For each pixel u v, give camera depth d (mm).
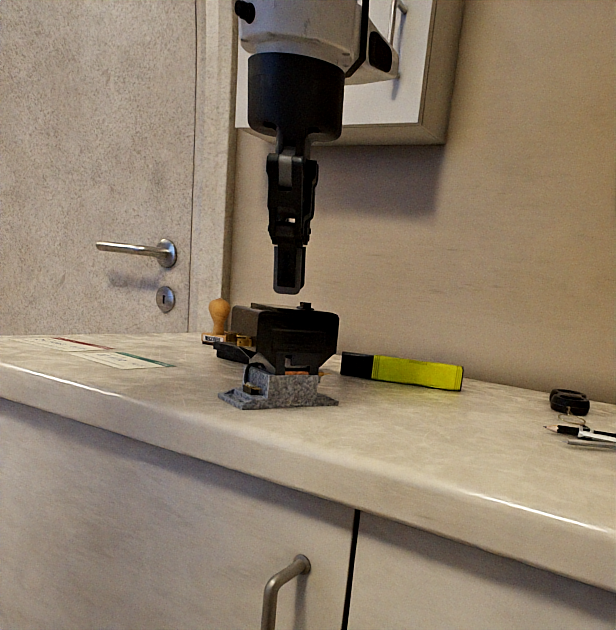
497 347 791
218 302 818
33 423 560
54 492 560
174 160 1017
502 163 755
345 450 385
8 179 1240
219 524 459
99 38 1056
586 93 697
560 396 635
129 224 1093
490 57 744
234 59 915
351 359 693
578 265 728
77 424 528
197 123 969
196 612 487
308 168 442
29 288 1265
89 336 780
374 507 369
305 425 439
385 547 387
